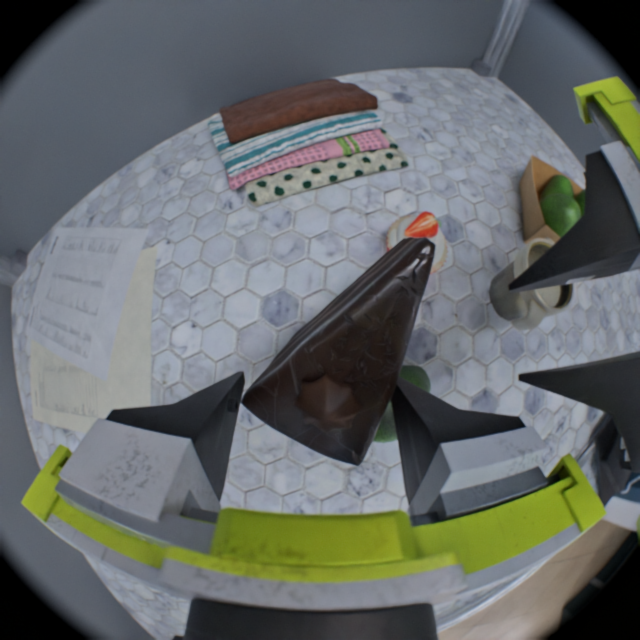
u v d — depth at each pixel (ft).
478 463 0.193
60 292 1.044
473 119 1.196
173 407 0.282
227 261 1.033
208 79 0.984
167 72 0.817
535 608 2.136
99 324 0.997
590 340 0.903
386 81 1.275
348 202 1.069
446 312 0.963
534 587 2.440
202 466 0.241
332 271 1.008
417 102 1.221
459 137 1.155
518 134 1.182
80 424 0.905
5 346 0.926
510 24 0.724
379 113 1.194
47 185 0.896
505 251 1.008
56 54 0.313
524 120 1.225
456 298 0.973
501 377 0.902
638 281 0.950
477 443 0.215
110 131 0.930
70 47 0.339
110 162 1.107
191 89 0.993
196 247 1.052
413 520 0.194
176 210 1.099
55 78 0.423
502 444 0.207
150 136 1.130
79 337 0.990
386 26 0.936
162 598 0.696
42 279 1.078
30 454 0.819
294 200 1.079
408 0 0.724
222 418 0.315
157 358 0.964
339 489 0.847
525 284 0.275
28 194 0.825
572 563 2.397
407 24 0.924
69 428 0.900
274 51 0.971
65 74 0.449
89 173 1.065
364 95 0.976
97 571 0.702
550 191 0.892
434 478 0.219
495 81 1.341
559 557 2.580
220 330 0.978
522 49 0.892
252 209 1.077
